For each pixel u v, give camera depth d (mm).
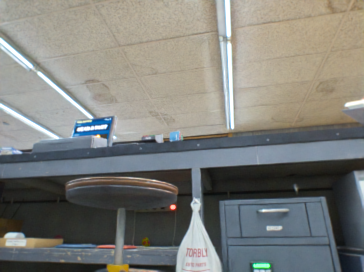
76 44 2891
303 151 1096
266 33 2743
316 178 1682
